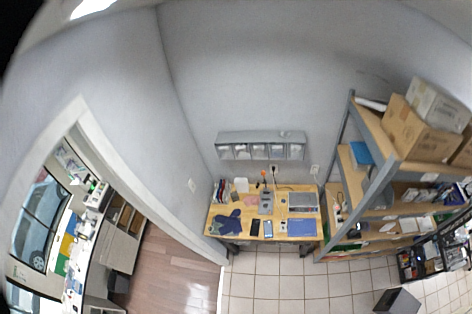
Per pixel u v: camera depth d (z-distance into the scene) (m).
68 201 1.444
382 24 0.517
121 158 0.492
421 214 0.897
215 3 0.460
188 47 0.634
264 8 0.515
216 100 0.936
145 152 0.661
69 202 1.449
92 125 0.314
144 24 0.383
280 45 0.683
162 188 0.820
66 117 0.191
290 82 0.860
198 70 0.759
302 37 0.644
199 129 1.110
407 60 0.648
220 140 1.078
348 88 0.867
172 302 1.546
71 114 0.209
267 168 1.468
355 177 1.026
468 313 0.896
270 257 2.023
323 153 1.315
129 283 1.560
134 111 0.538
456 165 0.561
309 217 1.434
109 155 0.422
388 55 0.656
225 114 1.026
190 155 1.139
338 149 1.180
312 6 0.502
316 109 1.002
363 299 1.662
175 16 0.465
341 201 1.482
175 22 0.494
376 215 0.865
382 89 0.838
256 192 1.581
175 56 0.659
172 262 1.878
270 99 0.951
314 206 1.434
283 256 2.034
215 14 0.511
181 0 0.398
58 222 1.130
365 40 0.615
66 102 0.178
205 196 1.424
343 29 0.586
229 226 1.362
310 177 1.564
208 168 1.463
